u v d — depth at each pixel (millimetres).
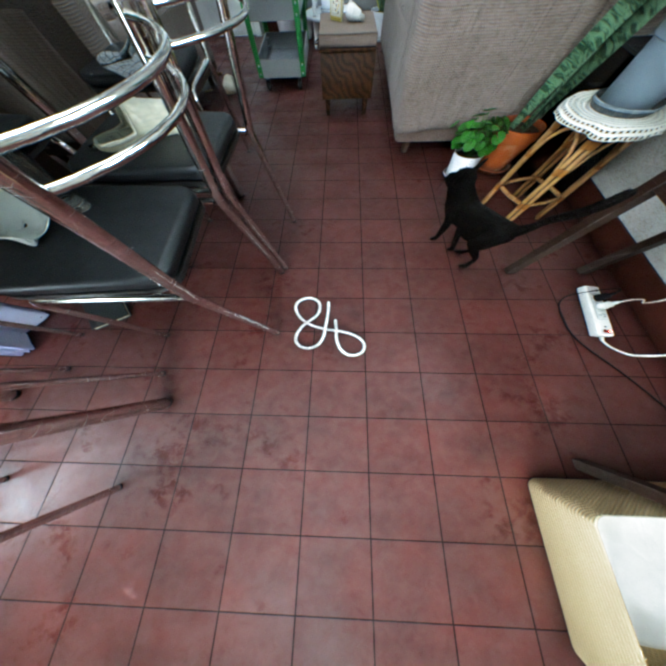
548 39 735
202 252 933
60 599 511
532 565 515
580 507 460
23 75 797
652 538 498
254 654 469
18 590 519
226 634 482
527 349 726
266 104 1438
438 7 677
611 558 491
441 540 537
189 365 733
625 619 378
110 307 814
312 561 527
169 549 543
